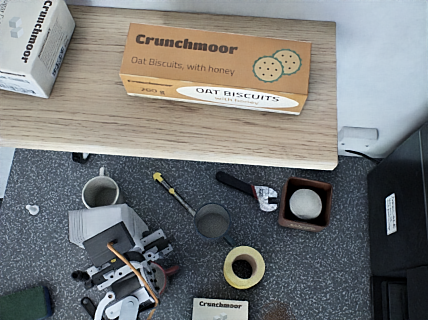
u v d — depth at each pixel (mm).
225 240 943
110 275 737
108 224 710
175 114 520
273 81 477
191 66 482
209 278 942
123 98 526
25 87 508
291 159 502
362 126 871
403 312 880
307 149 506
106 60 543
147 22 561
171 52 488
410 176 771
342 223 981
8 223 979
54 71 526
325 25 561
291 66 483
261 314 918
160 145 507
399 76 681
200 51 488
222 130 513
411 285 735
